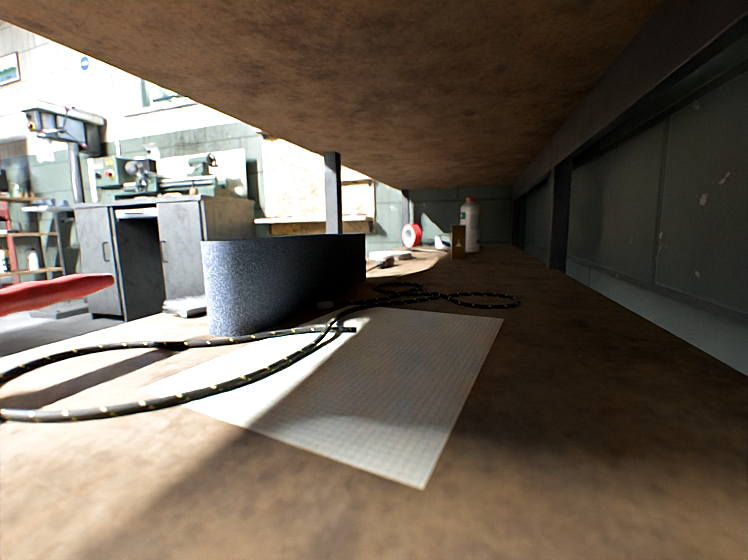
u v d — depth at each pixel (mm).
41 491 142
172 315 452
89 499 138
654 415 191
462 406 208
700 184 392
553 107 633
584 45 410
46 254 3184
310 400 219
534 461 157
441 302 499
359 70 473
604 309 436
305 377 254
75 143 2538
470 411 203
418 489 142
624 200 604
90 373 266
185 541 119
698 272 392
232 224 2149
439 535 120
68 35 361
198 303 462
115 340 349
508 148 970
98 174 2270
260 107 607
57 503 135
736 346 329
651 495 134
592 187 780
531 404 208
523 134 822
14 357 303
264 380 250
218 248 341
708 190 377
